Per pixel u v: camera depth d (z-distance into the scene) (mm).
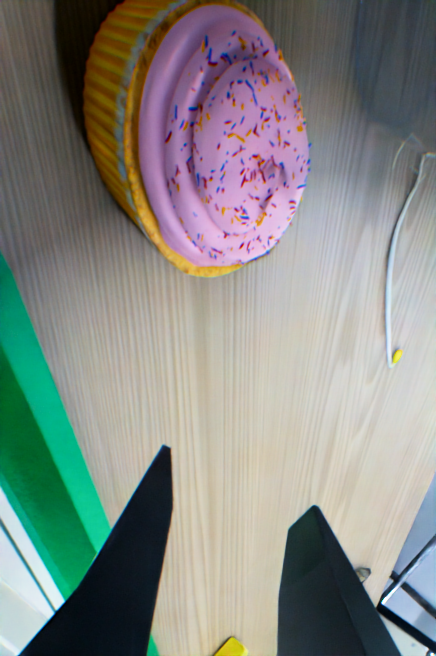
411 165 232
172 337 215
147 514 75
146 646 62
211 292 212
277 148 139
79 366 198
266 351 254
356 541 494
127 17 131
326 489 387
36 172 150
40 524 234
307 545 103
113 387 214
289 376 277
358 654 88
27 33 130
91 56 139
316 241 228
